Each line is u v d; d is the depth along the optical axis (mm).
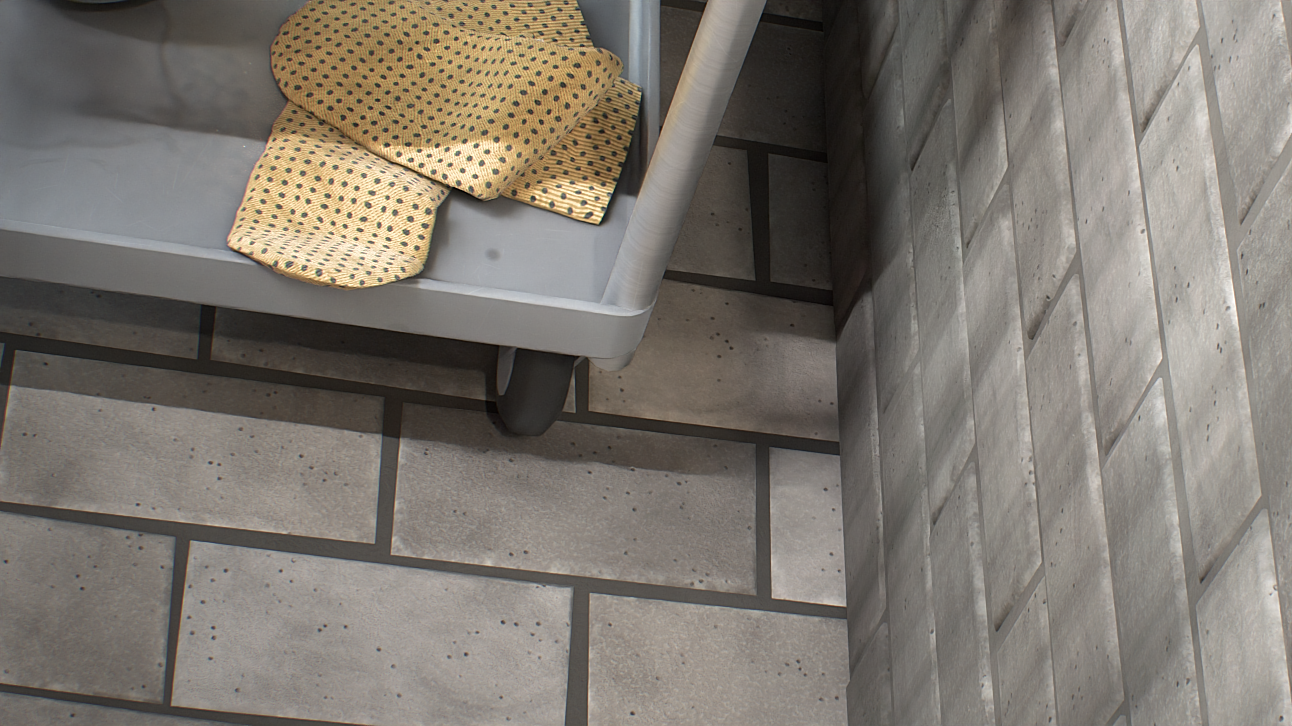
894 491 1611
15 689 1514
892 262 1682
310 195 1539
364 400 1678
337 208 1539
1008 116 1498
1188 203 1239
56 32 1572
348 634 1586
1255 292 1151
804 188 1859
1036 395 1394
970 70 1583
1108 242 1330
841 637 1673
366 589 1605
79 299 1663
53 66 1558
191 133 1558
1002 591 1405
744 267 1809
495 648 1607
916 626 1537
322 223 1536
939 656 1484
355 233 1536
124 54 1576
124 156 1537
